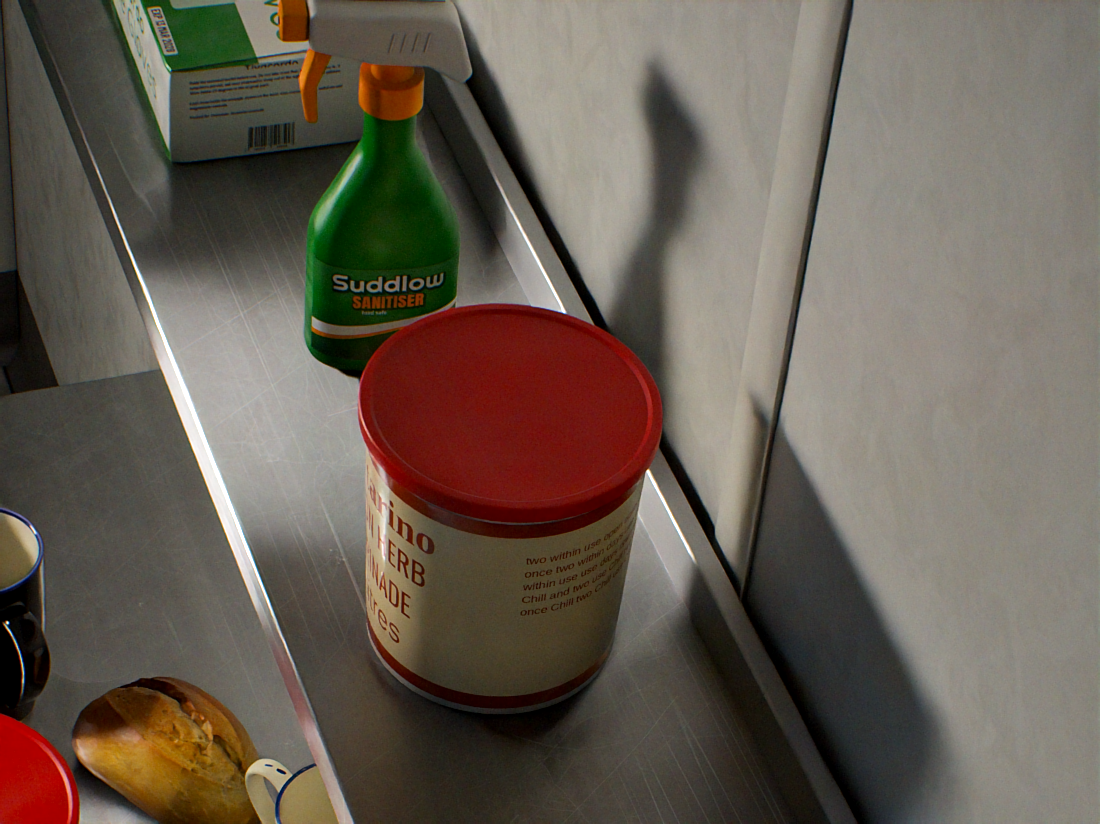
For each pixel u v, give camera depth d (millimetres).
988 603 1301
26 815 1997
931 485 1332
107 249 3110
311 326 1687
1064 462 1210
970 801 1358
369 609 1550
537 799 1506
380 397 1470
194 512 2358
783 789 1519
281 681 2249
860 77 1320
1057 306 1190
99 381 2447
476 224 1797
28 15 1918
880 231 1331
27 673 2091
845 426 1409
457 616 1489
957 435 1298
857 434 1398
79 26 1891
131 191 1789
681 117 1529
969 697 1338
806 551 1484
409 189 1623
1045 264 1192
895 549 1383
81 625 2269
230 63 1772
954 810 1377
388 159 1610
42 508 2346
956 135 1244
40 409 2419
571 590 1485
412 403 1469
